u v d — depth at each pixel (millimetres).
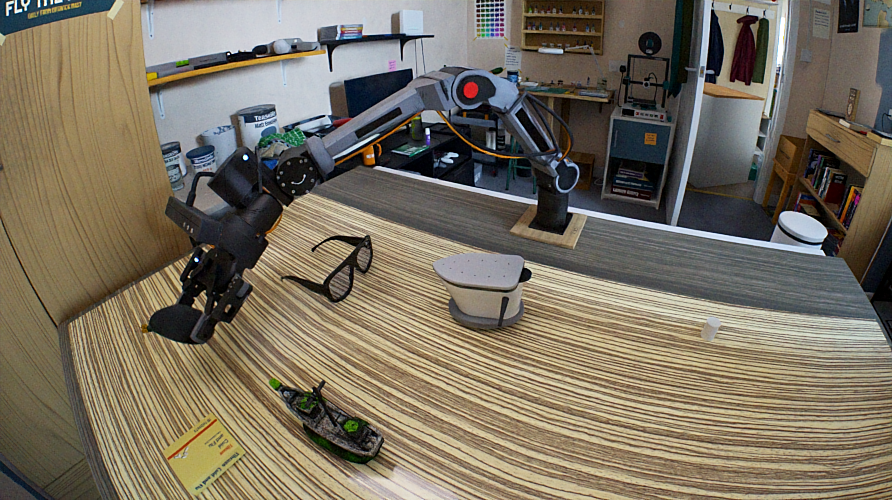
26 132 243
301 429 282
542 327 469
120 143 461
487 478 257
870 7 1143
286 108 1441
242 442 242
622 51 2400
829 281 475
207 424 232
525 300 525
